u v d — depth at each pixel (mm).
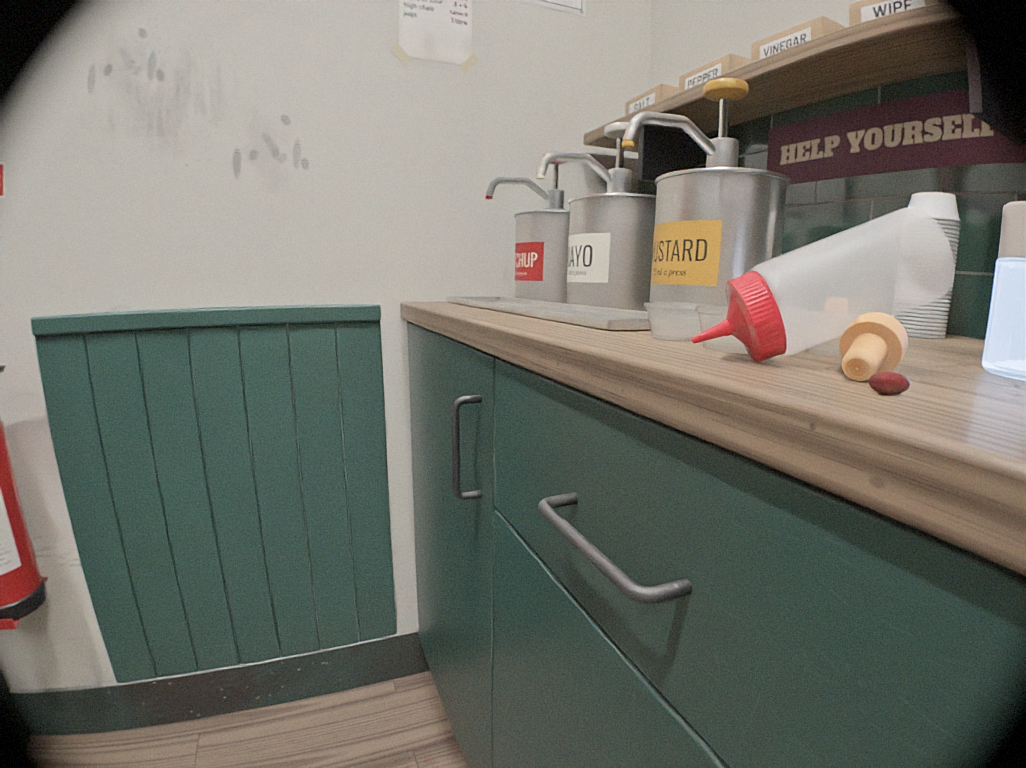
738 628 272
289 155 917
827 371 294
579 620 447
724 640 283
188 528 991
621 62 1114
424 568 1094
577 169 1137
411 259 1047
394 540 1179
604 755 421
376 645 1210
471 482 718
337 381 1039
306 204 949
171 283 892
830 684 218
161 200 853
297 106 901
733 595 275
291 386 1008
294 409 1029
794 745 237
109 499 921
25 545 797
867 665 201
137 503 943
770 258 557
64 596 929
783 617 243
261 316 949
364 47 917
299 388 1014
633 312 642
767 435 233
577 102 1099
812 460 211
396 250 1032
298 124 909
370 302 1037
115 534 938
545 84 1063
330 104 921
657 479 330
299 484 1057
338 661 1181
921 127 602
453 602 876
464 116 1018
